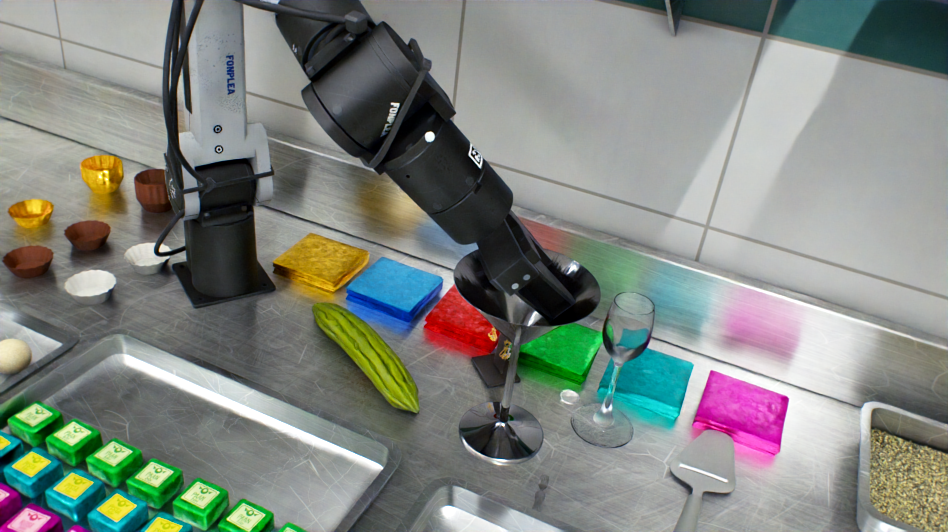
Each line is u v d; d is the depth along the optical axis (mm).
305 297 866
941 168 702
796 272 800
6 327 757
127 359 736
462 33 830
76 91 1074
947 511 681
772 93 732
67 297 815
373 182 938
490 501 614
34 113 1130
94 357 716
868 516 653
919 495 696
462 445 703
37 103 1118
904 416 759
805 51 704
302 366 768
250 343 788
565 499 664
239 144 776
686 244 836
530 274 532
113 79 1066
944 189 708
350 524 579
